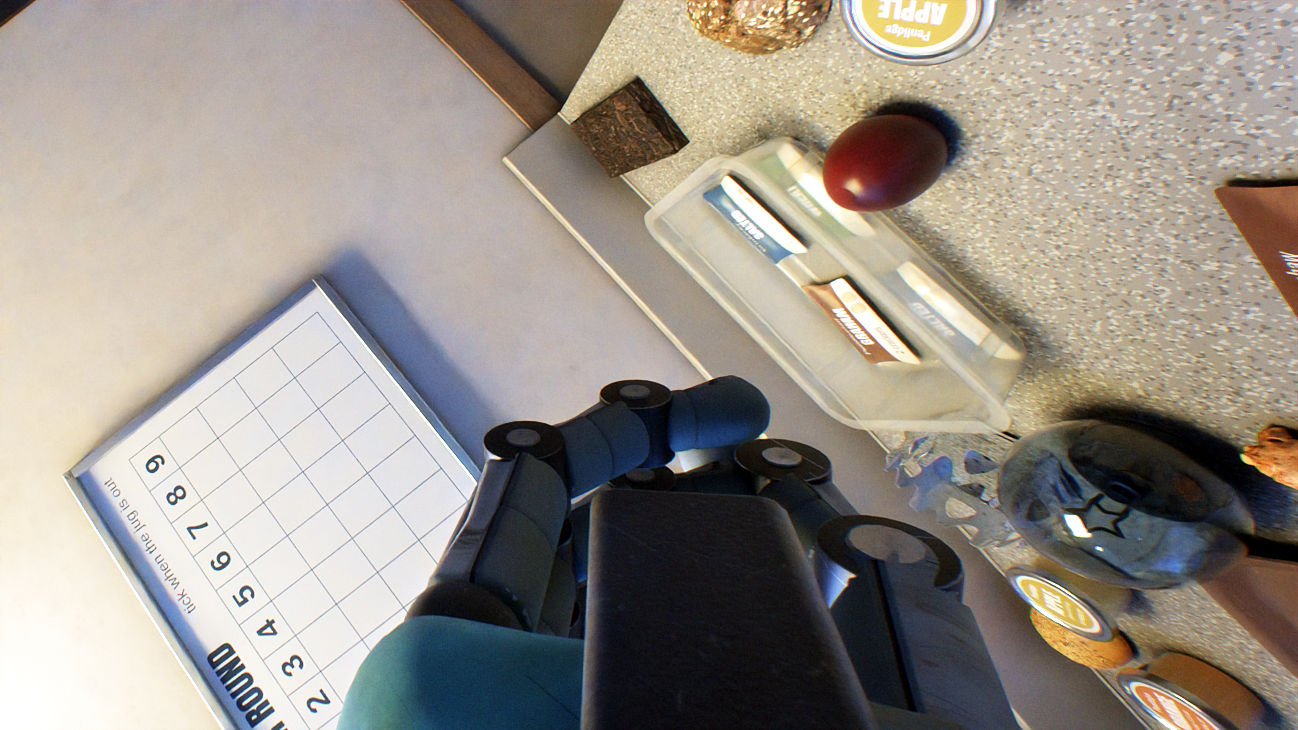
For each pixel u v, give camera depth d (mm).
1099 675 582
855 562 86
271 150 851
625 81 635
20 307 857
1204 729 452
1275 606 381
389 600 704
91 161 888
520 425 114
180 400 787
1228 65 255
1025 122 342
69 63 929
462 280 778
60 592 770
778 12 403
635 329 737
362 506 730
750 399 110
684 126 603
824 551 90
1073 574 498
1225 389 336
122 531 764
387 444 740
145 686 732
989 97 350
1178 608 455
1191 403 357
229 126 868
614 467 109
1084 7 286
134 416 803
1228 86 259
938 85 371
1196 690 452
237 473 758
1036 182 357
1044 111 330
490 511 93
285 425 762
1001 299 427
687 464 132
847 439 664
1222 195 280
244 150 857
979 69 345
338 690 692
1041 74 320
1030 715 586
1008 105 344
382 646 70
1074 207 347
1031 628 601
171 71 900
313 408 762
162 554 751
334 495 737
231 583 733
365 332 763
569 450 106
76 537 781
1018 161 358
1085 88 306
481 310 768
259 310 808
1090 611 480
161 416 786
